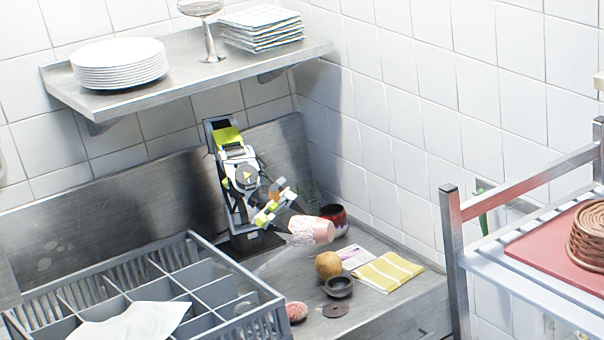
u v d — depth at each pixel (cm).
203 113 261.7
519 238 174.5
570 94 195.4
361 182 273.8
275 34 244.4
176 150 259.8
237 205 257.8
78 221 244.4
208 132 246.4
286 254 268.0
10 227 232.4
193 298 232.0
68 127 236.4
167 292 241.8
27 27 221.4
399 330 250.6
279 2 266.1
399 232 269.7
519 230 180.7
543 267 165.5
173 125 256.5
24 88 225.6
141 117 249.2
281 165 283.6
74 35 229.6
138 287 235.5
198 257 256.9
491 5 202.0
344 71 255.9
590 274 163.2
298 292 250.8
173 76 228.3
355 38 245.4
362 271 256.1
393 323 243.7
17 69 223.0
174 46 247.2
